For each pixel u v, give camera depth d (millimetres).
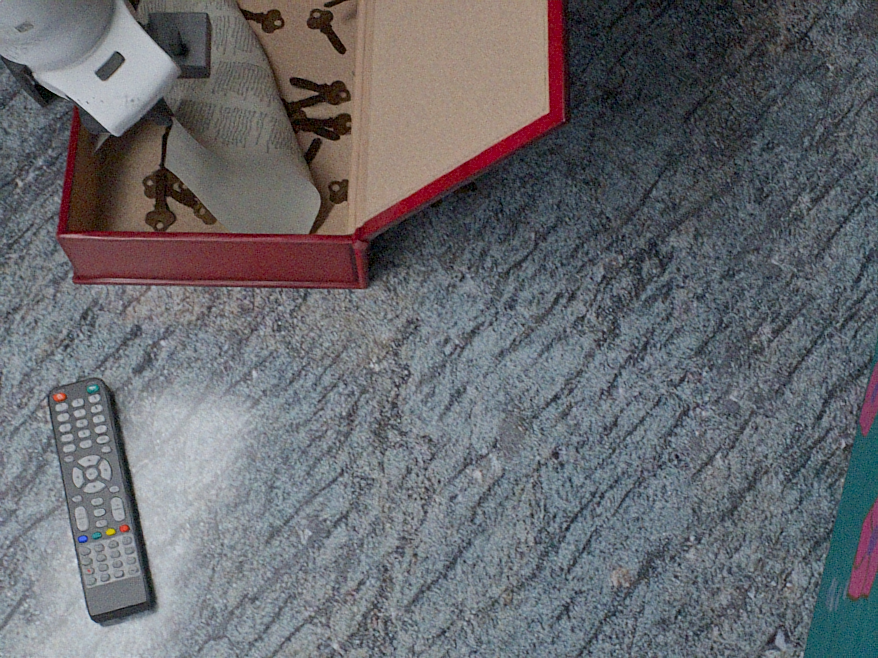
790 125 1210
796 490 1093
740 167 1195
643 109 1215
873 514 964
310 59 1222
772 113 1214
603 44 1238
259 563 1071
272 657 1045
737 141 1204
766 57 1235
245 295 1150
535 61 917
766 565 1072
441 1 1037
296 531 1080
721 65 1231
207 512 1085
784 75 1228
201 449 1103
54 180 1188
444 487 1093
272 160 1132
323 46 1227
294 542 1077
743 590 1065
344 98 1204
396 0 1095
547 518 1085
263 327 1140
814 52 1237
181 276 1141
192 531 1080
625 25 1245
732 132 1207
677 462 1101
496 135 935
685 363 1131
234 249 1088
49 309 1145
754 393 1122
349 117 1176
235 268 1123
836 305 1150
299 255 1096
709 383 1125
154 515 1084
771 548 1076
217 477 1095
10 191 1184
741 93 1221
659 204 1182
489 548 1076
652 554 1075
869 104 1218
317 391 1121
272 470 1097
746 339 1138
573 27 1244
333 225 1164
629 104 1216
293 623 1055
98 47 904
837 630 962
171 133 1163
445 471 1098
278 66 1219
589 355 1133
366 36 1124
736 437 1109
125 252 1097
